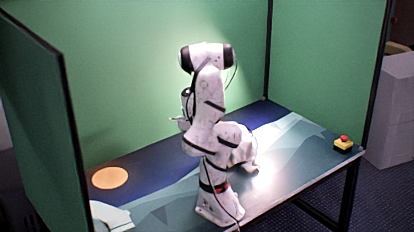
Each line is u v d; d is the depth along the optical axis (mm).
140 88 2277
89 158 2247
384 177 3440
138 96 2288
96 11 1977
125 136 2333
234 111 2757
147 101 2335
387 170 3515
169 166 2284
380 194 3272
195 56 1778
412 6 5028
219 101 1774
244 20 2540
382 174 3472
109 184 2166
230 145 1865
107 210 2003
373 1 2097
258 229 2982
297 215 3093
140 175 2223
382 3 2065
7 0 1737
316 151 2386
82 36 1981
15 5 1762
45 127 1438
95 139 2226
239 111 2757
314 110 2605
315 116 2613
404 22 5057
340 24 2280
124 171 2252
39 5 1818
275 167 2269
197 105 1797
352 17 2213
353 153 2367
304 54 2532
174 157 2351
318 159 2324
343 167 2354
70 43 1959
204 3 2323
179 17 2260
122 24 2079
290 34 2568
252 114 2724
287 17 2546
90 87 2100
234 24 2505
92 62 2058
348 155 2352
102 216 1971
